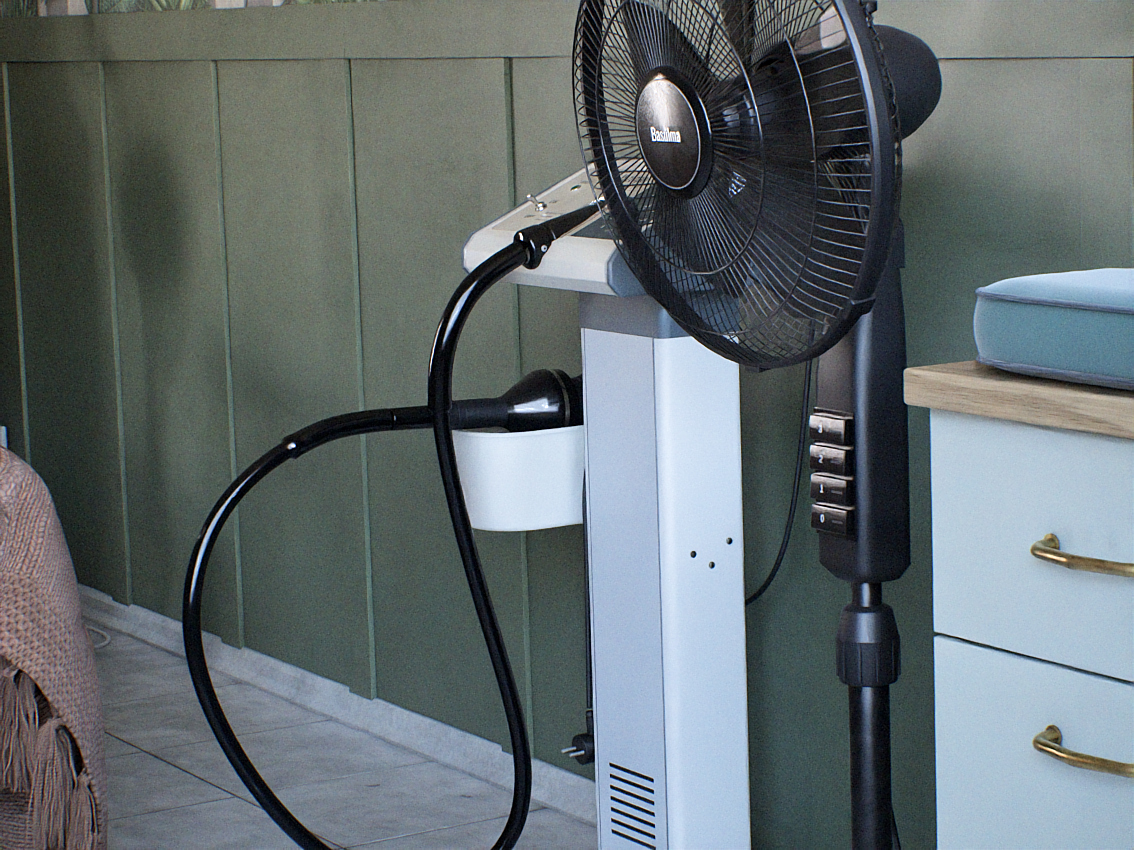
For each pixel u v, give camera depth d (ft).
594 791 13.106
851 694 9.032
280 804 10.479
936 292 10.282
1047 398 7.292
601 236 10.153
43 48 17.805
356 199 14.569
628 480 10.630
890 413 8.833
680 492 10.457
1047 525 7.442
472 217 13.595
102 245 17.331
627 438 10.607
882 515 8.856
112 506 17.606
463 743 14.102
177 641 16.932
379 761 14.321
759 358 8.745
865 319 8.780
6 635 10.338
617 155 12.479
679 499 10.458
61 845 10.615
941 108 10.157
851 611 8.972
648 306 10.397
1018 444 7.507
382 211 14.347
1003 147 9.897
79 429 18.017
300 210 15.114
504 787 13.712
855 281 8.516
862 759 9.033
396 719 14.677
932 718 10.547
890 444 8.845
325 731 14.962
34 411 18.639
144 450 17.181
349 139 14.527
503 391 13.450
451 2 13.494
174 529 16.921
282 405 15.529
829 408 8.898
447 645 14.225
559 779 13.355
